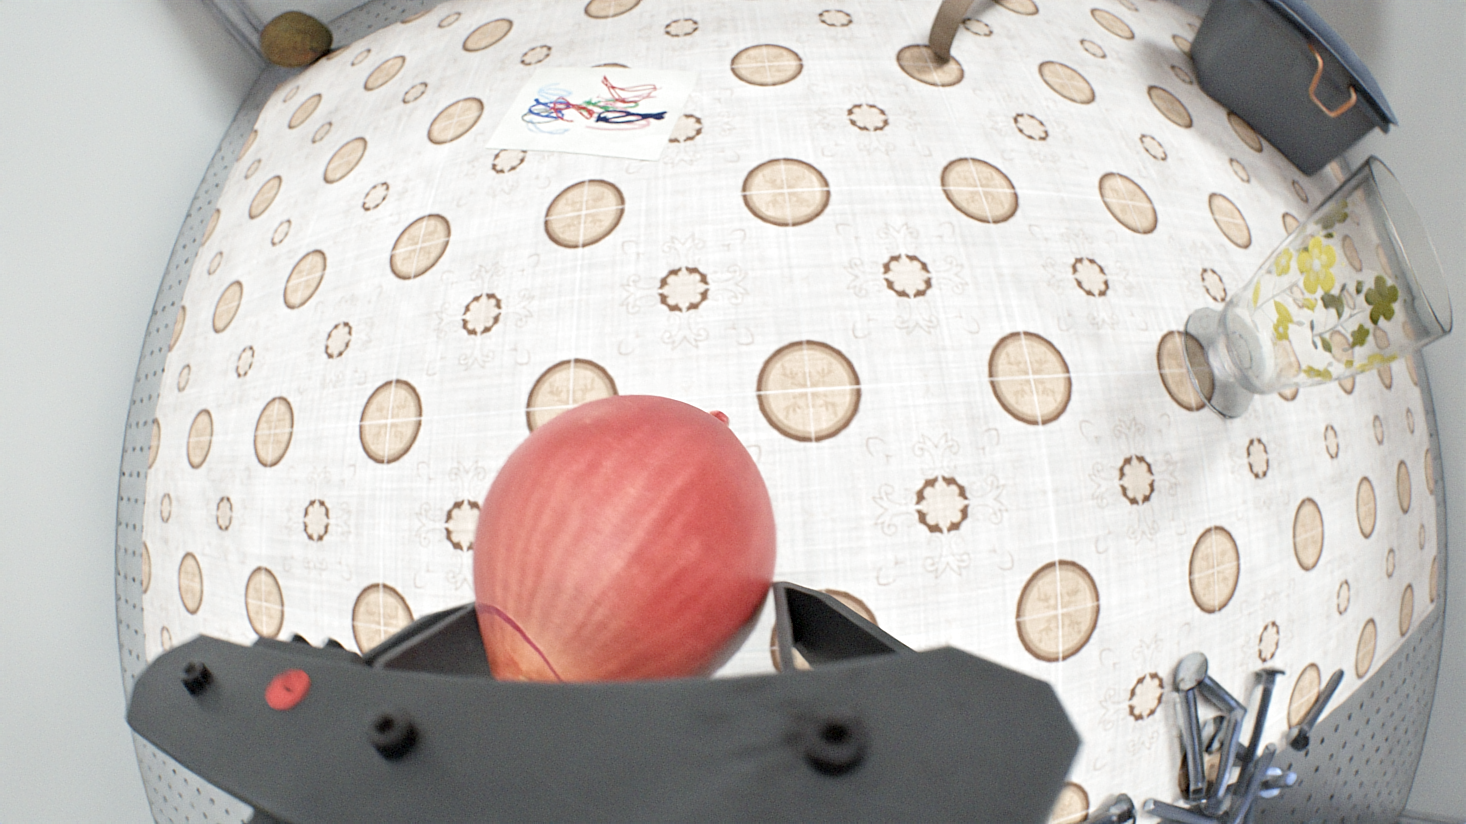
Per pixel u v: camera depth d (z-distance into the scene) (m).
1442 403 0.146
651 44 0.306
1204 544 0.192
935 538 0.212
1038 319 0.231
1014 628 0.197
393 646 0.092
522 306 0.259
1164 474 0.204
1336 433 0.188
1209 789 0.141
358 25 0.393
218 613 0.234
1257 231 0.230
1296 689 0.154
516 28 0.333
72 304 0.212
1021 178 0.252
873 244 0.249
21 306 0.144
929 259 0.244
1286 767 0.139
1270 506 0.188
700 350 0.243
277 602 0.232
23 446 0.154
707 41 0.301
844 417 0.229
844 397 0.231
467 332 0.260
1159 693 0.177
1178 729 0.169
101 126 0.196
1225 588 0.183
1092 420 0.216
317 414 0.259
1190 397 0.211
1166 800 0.158
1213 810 0.137
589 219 0.269
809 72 0.285
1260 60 0.190
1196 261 0.229
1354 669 0.140
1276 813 0.130
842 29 0.295
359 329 0.270
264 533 0.244
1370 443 0.178
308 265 0.292
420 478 0.242
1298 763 0.137
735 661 0.207
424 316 0.266
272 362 0.275
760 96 0.282
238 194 0.338
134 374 0.304
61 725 0.124
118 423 0.282
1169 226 0.237
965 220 0.248
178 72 0.279
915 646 0.201
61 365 0.204
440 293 0.268
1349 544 0.167
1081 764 0.175
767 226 0.257
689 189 0.267
